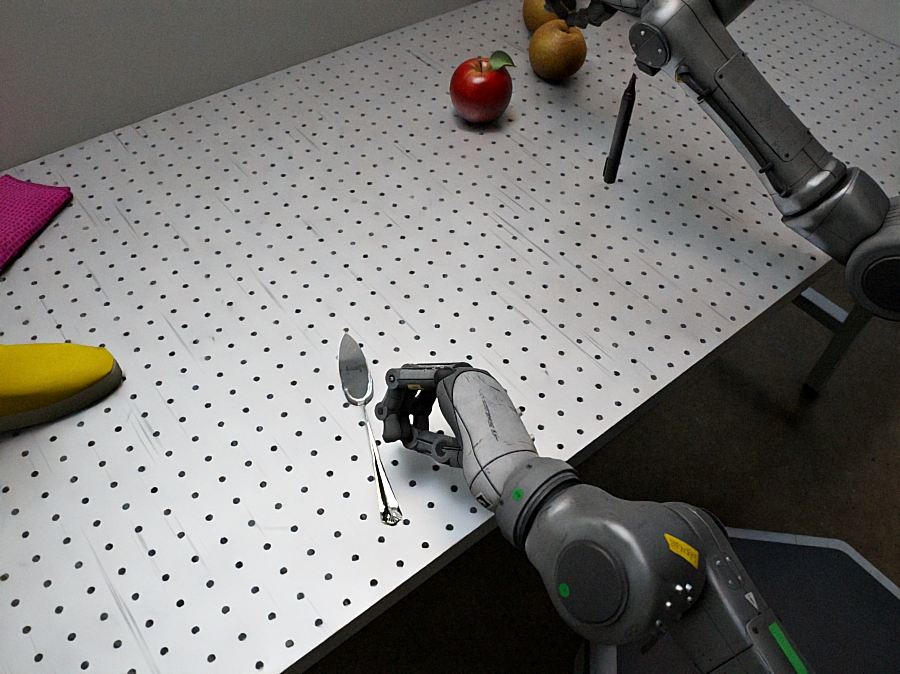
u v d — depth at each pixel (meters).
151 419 0.647
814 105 1.021
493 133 0.948
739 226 0.843
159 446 0.630
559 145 0.935
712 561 0.457
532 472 0.472
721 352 0.753
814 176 0.698
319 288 0.758
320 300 0.752
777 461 1.468
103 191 0.850
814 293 1.477
